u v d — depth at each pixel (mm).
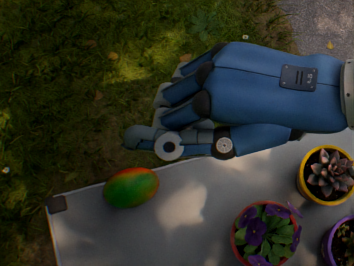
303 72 483
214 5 1660
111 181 655
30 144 1293
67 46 1420
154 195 738
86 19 1470
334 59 510
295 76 477
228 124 458
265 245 685
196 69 476
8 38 1364
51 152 1306
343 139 902
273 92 461
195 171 775
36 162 1284
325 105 467
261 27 1702
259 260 621
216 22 1635
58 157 1309
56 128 1332
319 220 828
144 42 1516
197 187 767
